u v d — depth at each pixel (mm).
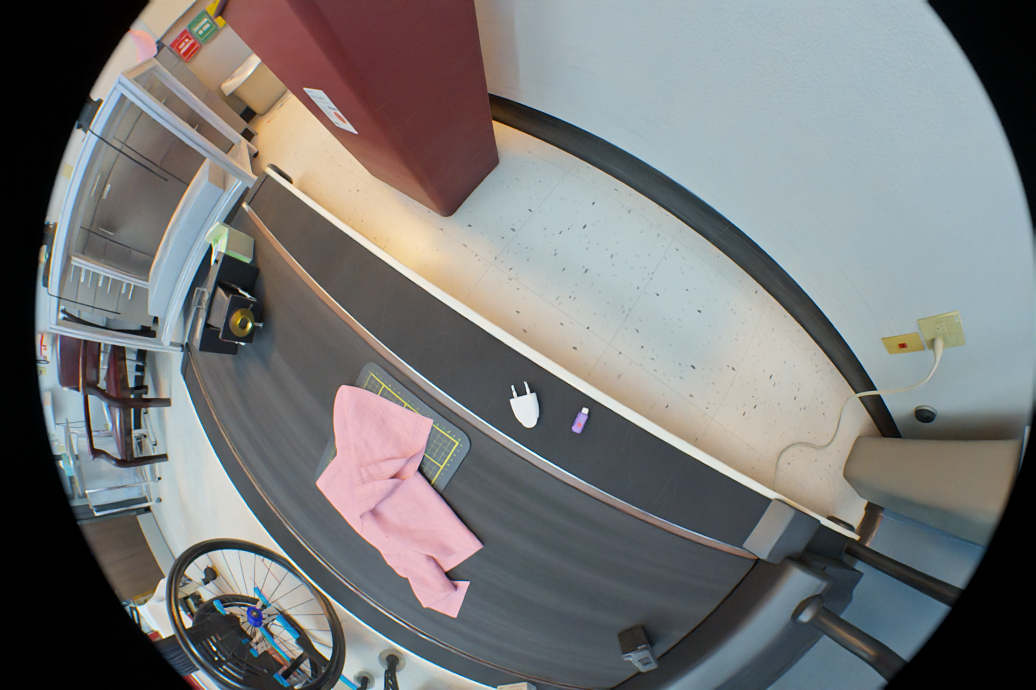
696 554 333
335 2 104
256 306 404
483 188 637
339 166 684
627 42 288
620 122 466
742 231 496
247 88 602
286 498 366
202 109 335
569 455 371
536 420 368
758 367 545
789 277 479
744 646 181
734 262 586
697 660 213
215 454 377
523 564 347
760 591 251
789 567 240
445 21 228
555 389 387
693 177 474
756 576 285
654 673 243
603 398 382
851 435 486
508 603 331
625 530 351
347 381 403
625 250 599
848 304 373
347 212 649
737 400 536
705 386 546
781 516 304
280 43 136
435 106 350
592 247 602
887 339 306
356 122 319
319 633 411
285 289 437
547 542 353
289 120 778
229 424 394
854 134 155
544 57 399
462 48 292
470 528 360
